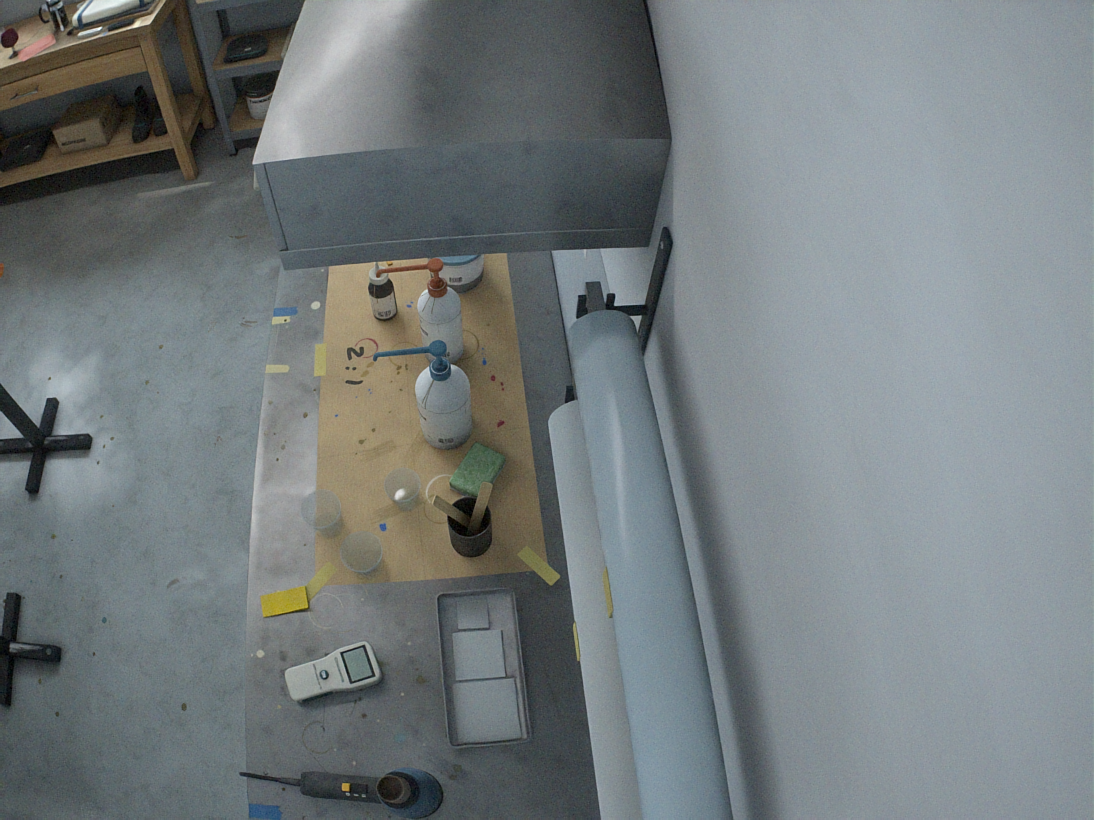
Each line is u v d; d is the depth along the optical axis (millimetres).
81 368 2439
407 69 630
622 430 639
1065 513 202
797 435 440
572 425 832
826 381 396
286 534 1198
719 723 605
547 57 644
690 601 563
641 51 653
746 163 480
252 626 1101
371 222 695
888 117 296
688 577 579
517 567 1188
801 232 410
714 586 620
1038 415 217
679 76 600
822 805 388
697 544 667
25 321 2561
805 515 432
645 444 633
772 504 485
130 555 2047
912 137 280
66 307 2608
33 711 1707
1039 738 201
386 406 1351
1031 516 221
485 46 639
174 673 1852
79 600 1939
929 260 282
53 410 2296
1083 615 187
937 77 251
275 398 1350
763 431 496
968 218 249
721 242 550
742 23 446
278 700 1035
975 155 237
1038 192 204
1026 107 200
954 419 273
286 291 1501
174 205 2954
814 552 419
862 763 343
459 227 717
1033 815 194
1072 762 179
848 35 316
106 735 1710
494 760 1007
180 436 2302
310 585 1149
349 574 1165
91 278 2700
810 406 419
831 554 396
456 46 637
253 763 972
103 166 3139
